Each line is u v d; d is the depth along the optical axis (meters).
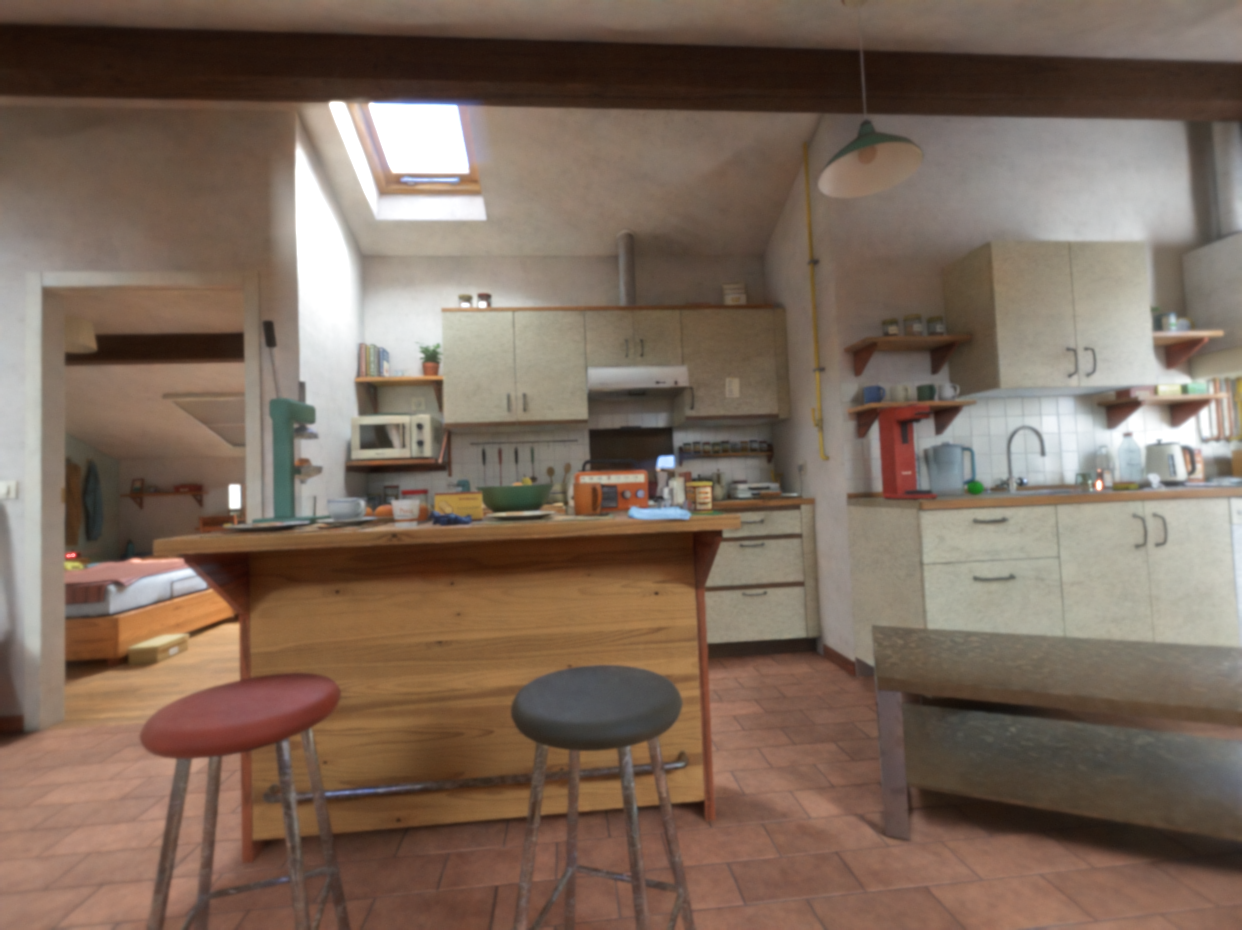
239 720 0.910
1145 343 2.637
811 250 3.034
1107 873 1.360
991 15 2.255
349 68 2.376
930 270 2.917
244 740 0.885
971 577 2.251
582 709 0.900
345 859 1.525
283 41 2.357
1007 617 2.257
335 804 1.550
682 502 1.812
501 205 3.313
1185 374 3.018
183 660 3.543
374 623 1.580
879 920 1.243
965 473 2.879
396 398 3.585
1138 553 2.318
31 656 2.508
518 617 1.615
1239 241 2.778
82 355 4.118
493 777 1.526
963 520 2.259
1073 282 2.619
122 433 5.512
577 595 1.632
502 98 2.529
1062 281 2.614
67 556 5.046
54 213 2.608
